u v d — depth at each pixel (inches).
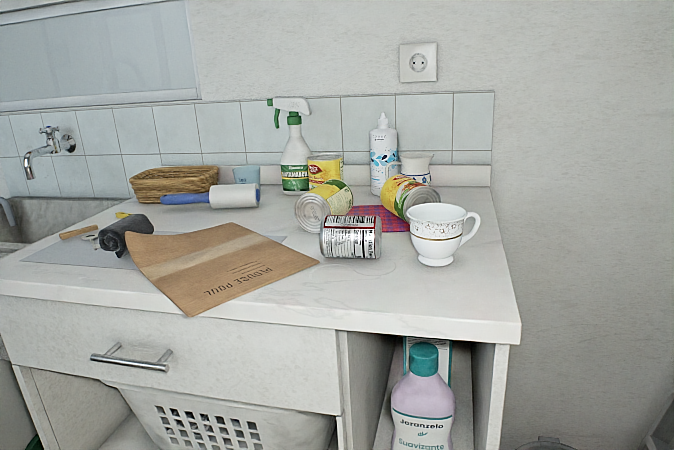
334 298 23.74
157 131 48.45
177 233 34.38
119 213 39.02
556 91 37.79
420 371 29.31
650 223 39.43
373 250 26.79
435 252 25.64
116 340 28.51
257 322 25.14
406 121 41.64
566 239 41.80
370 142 39.50
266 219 36.36
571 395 47.18
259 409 31.58
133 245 29.72
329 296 23.97
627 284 41.77
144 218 32.15
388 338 42.37
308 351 24.95
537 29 36.56
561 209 41.00
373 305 22.84
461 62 38.90
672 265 40.15
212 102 45.73
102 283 26.99
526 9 36.26
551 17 36.00
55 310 29.04
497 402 24.00
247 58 43.44
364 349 30.34
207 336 26.42
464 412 38.27
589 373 45.81
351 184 44.48
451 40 38.49
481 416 29.41
